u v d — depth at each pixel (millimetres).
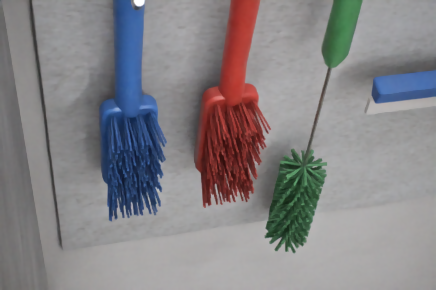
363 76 791
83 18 650
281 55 739
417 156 928
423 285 1235
